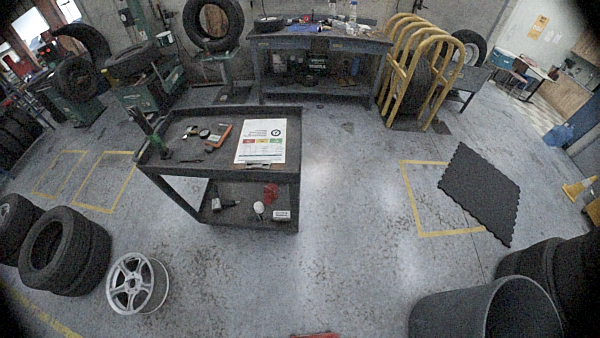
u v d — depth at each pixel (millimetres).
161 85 2024
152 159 801
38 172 1707
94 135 2146
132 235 1329
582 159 1671
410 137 2044
